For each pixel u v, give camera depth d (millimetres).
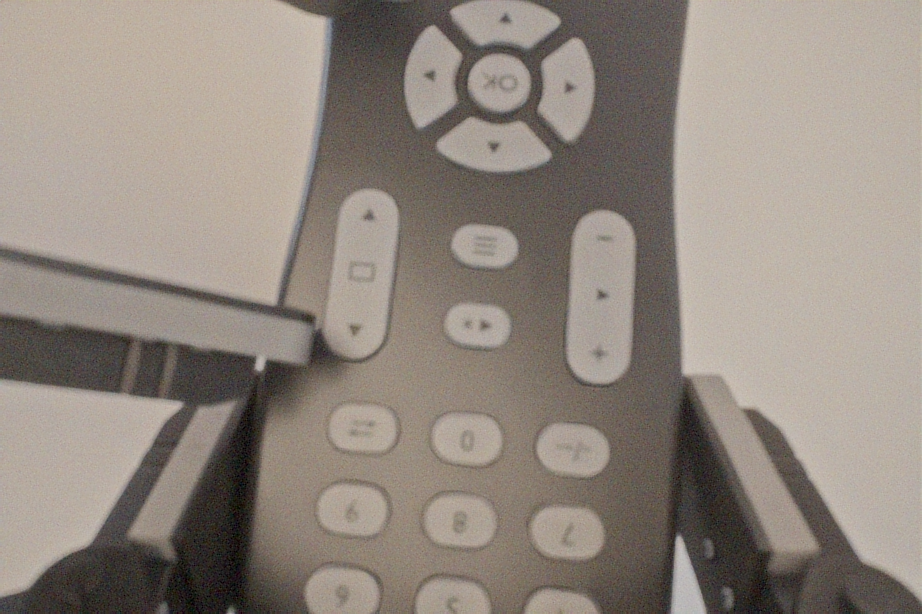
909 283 245
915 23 252
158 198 278
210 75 279
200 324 76
